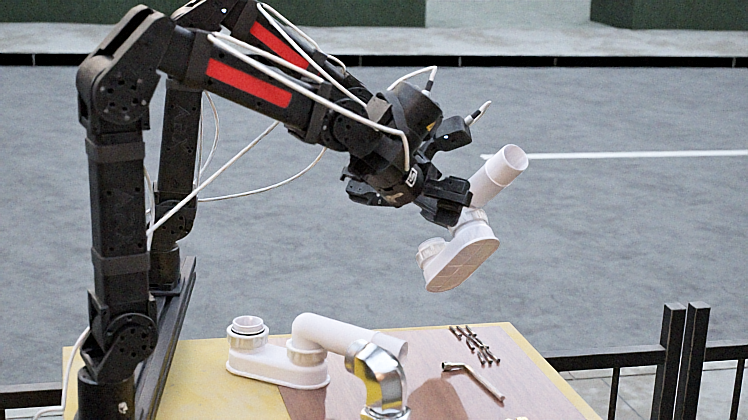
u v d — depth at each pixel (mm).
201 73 1192
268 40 1601
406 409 1342
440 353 1607
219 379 1504
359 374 1330
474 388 1504
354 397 1463
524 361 1594
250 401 1447
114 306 1226
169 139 1616
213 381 1497
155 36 1147
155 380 1398
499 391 1480
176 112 1607
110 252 1205
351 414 1417
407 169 1330
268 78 1233
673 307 1905
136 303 1236
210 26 1566
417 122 1316
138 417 1291
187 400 1442
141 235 1214
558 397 1489
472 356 1602
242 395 1462
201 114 1675
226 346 1607
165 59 1175
